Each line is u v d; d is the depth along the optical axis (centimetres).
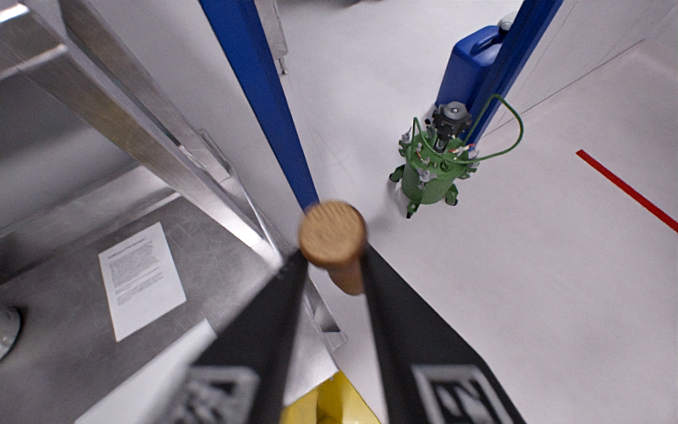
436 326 7.0
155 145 24.8
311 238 10.8
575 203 140.1
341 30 214.9
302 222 11.2
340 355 121.4
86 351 45.4
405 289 8.9
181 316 46.3
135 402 41.4
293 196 92.4
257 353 6.1
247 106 55.5
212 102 50.8
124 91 41.9
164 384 42.0
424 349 6.2
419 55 195.3
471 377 5.5
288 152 73.0
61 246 52.3
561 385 109.7
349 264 10.9
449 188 139.0
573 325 117.9
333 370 41.0
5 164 41.0
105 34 29.6
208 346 6.3
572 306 121.0
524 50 100.6
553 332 117.5
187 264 50.1
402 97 180.4
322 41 211.5
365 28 213.2
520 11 95.0
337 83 191.2
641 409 104.5
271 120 61.4
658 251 127.0
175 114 40.5
